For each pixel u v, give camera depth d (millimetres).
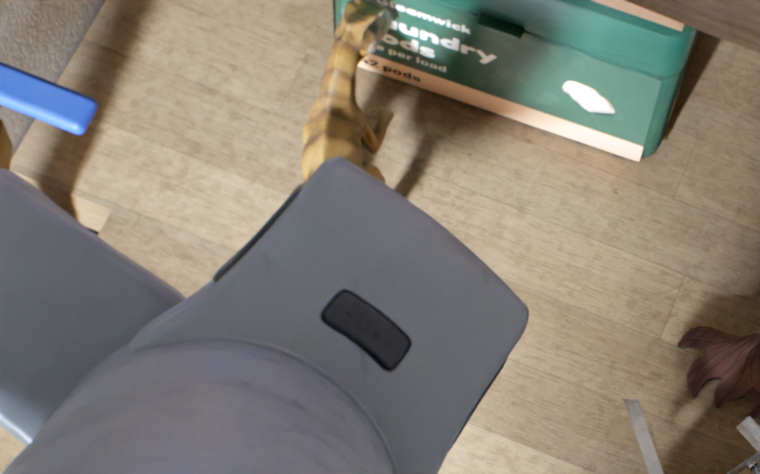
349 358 394
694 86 963
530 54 872
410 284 400
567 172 931
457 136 930
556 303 902
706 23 528
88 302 437
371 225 398
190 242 885
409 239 401
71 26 903
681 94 959
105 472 273
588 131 923
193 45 927
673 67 850
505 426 873
